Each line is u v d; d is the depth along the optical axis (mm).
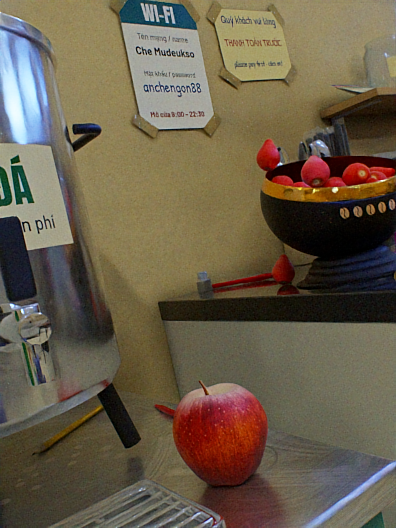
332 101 1078
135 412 599
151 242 799
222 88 911
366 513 333
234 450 355
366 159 647
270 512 330
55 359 385
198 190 860
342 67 1108
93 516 357
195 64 877
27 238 381
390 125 1187
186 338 748
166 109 834
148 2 834
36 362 311
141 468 442
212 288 785
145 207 799
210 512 321
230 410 360
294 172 674
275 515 325
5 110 384
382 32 1207
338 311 506
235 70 927
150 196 806
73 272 414
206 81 887
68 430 574
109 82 785
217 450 355
